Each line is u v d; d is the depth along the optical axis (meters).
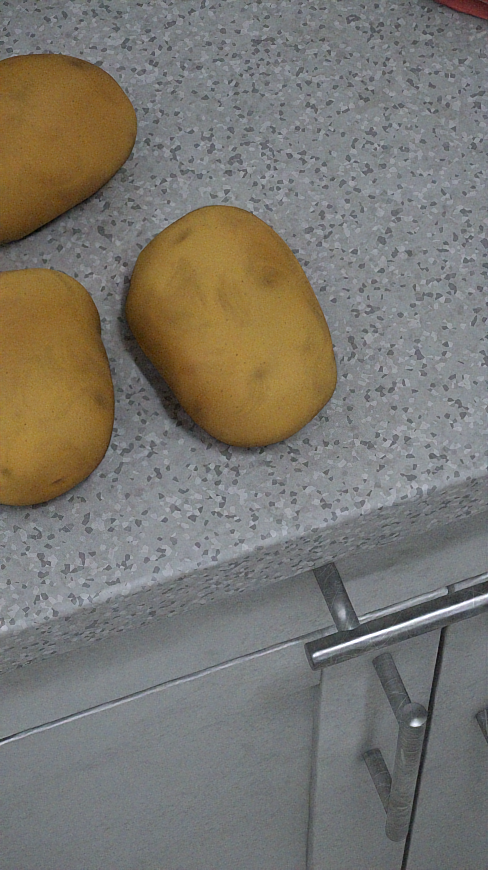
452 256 0.852
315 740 1.115
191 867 1.237
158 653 0.938
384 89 0.890
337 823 1.235
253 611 0.936
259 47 0.900
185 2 0.912
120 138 0.834
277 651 0.985
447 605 0.900
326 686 1.044
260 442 0.793
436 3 0.910
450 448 0.813
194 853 1.217
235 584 0.816
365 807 1.228
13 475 0.770
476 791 1.277
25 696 0.927
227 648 0.961
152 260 0.803
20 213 0.829
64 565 0.793
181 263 0.795
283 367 0.782
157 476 0.809
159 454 0.813
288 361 0.783
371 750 1.145
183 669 0.963
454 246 0.854
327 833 1.245
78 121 0.825
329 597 0.905
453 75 0.893
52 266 0.852
